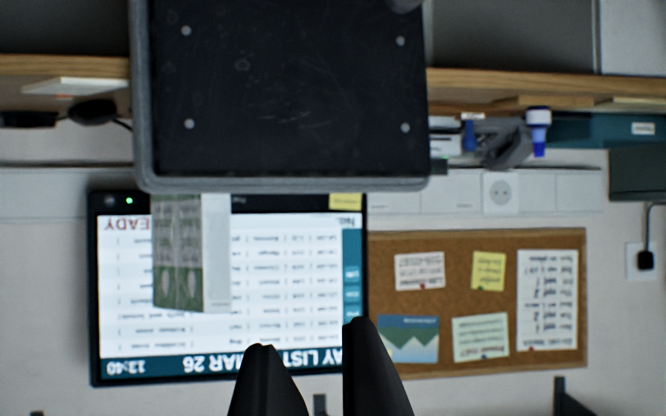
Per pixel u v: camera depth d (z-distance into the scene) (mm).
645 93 2122
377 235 2673
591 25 2144
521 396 2825
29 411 2405
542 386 2846
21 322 2401
